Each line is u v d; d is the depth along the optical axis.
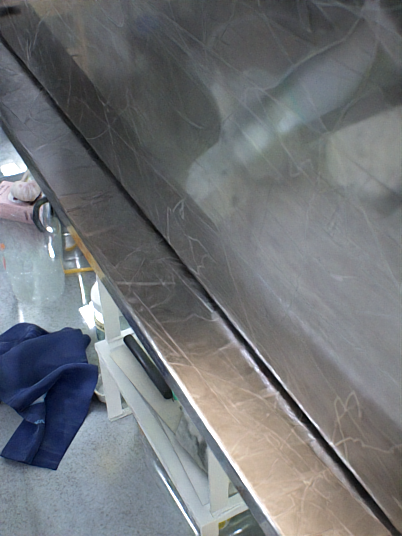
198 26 0.286
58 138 0.494
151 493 1.087
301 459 0.302
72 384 1.223
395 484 0.263
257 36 0.250
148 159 0.386
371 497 0.288
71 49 0.446
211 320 0.363
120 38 0.366
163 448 0.947
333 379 0.280
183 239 0.377
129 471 1.116
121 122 0.406
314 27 0.219
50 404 1.208
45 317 1.367
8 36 0.587
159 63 0.332
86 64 0.429
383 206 0.217
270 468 0.299
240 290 0.332
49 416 1.194
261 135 0.269
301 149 0.248
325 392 0.289
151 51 0.336
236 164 0.295
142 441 1.156
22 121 0.512
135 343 1.055
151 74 0.345
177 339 0.354
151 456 1.135
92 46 0.408
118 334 1.089
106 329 1.072
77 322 1.355
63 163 0.471
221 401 0.325
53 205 0.453
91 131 0.464
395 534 0.277
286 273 0.287
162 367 0.348
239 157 0.291
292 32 0.230
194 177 0.338
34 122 0.510
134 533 1.040
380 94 0.202
